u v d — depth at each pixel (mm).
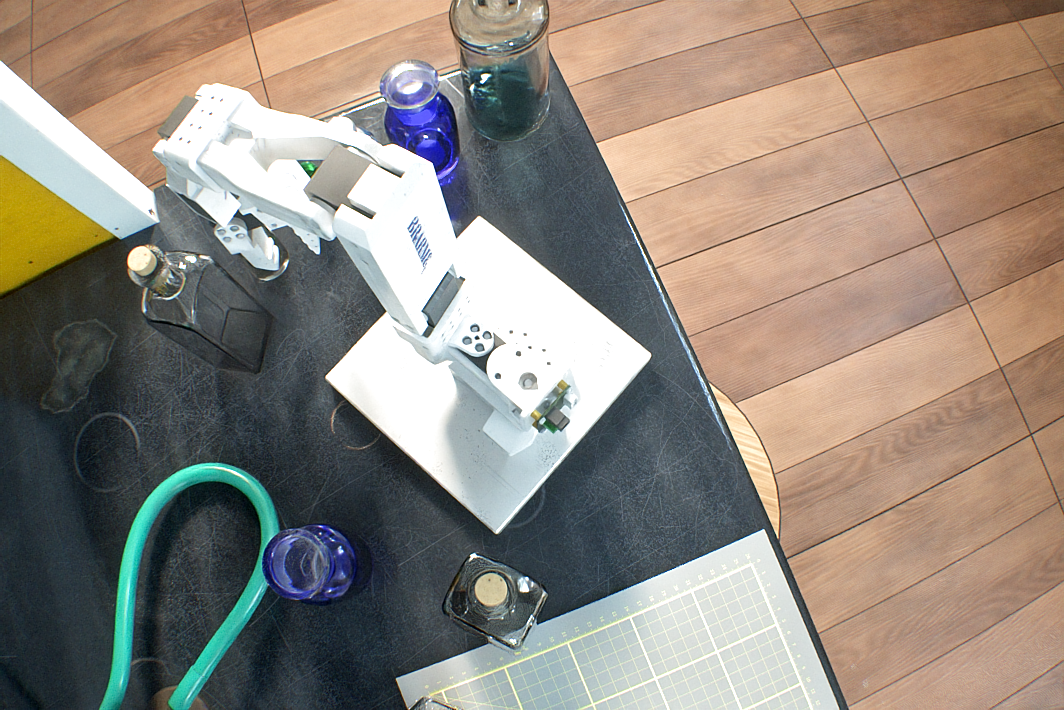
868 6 1676
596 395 590
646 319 625
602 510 587
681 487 591
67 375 611
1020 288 1497
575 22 1649
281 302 628
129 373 612
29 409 603
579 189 653
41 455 593
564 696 548
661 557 578
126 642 508
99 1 1694
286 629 562
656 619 563
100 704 542
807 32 1650
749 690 549
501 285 612
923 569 1355
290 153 400
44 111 487
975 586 1345
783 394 1439
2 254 585
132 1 1689
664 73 1615
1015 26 1678
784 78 1616
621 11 1658
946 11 1681
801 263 1506
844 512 1383
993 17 1683
